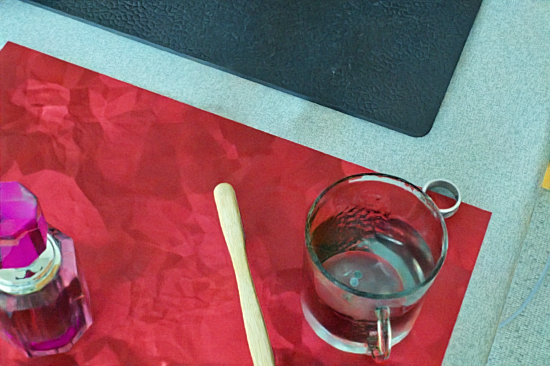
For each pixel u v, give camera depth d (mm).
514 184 521
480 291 485
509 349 1408
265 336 445
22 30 566
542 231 1519
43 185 508
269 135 531
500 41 576
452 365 462
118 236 493
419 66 557
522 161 529
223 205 481
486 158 529
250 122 536
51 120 531
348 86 547
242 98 545
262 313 473
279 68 552
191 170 516
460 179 521
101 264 484
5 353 456
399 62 558
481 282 487
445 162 527
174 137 528
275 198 509
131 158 519
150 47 563
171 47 558
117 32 564
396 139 534
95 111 535
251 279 461
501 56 570
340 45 564
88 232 493
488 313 479
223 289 479
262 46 561
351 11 579
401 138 534
